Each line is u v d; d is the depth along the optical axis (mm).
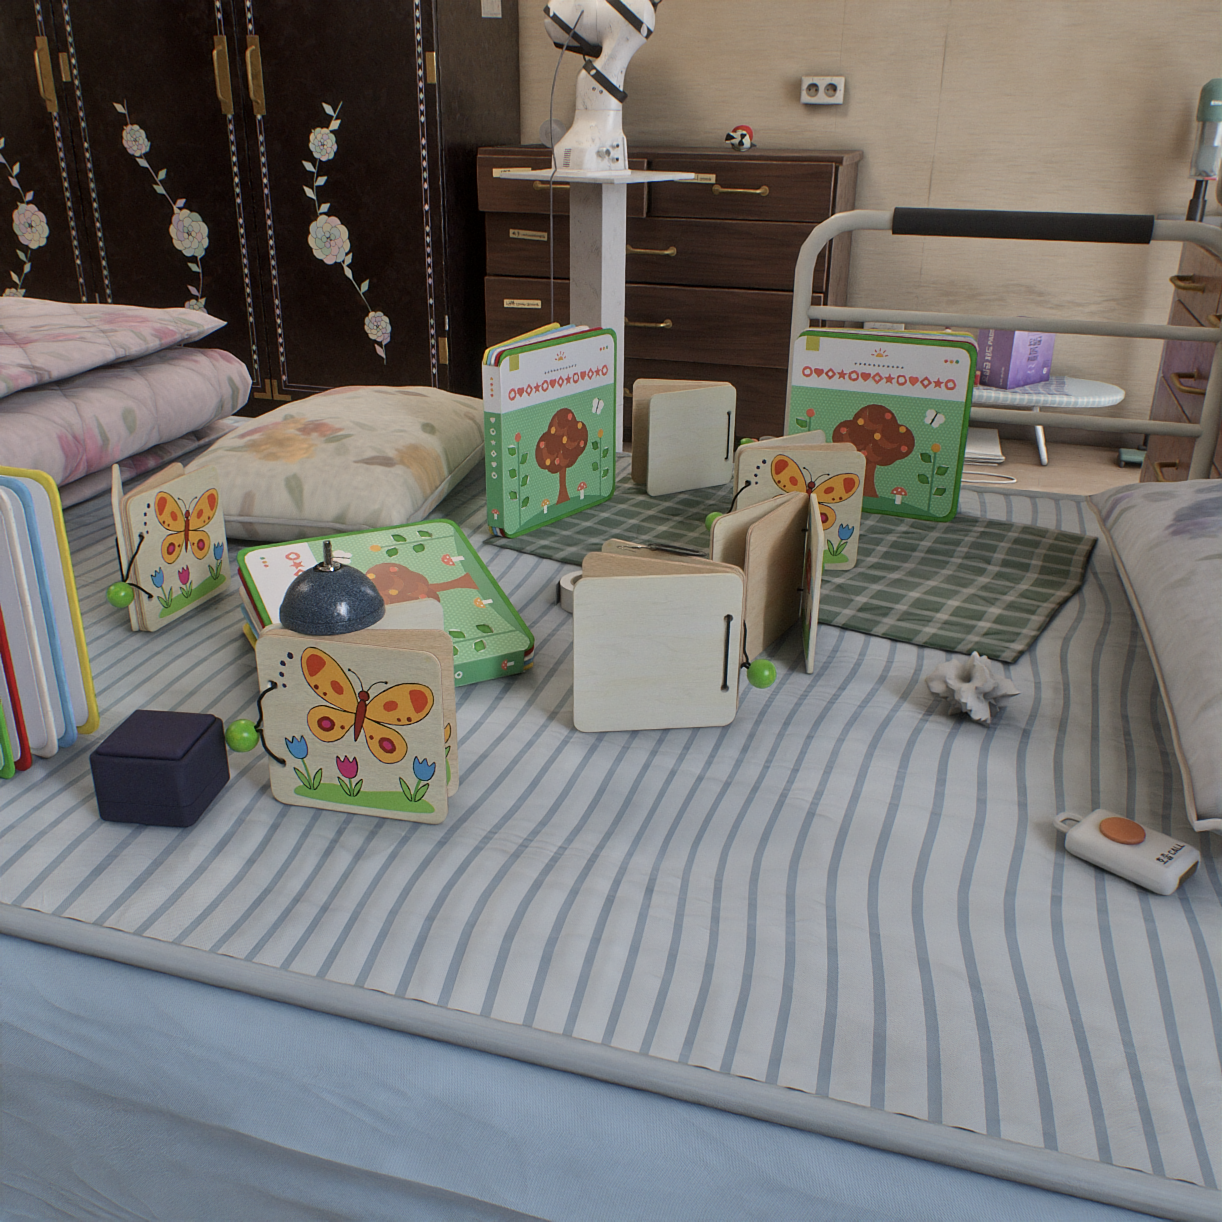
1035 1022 548
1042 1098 506
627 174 2819
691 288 3268
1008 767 759
